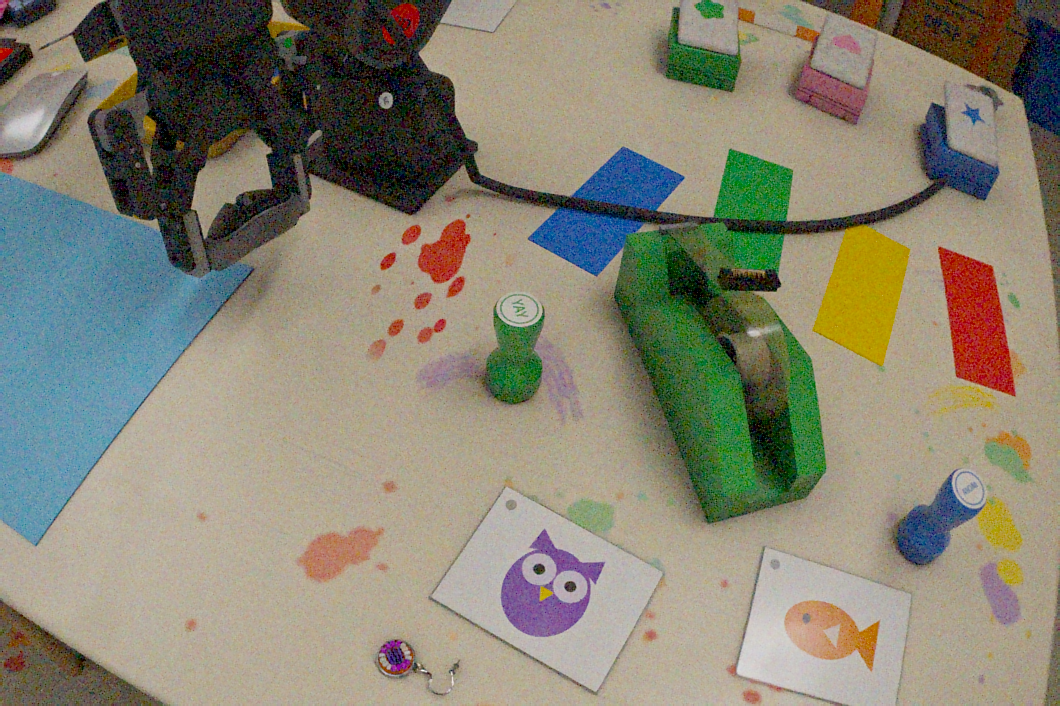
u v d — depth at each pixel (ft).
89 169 1.805
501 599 1.267
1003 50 5.028
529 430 1.423
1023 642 1.199
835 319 1.546
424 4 1.384
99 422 1.432
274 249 1.641
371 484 1.373
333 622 1.255
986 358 1.506
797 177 1.770
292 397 1.459
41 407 1.451
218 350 1.514
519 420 1.433
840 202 1.732
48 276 1.622
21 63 2.081
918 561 1.269
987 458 1.389
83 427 1.428
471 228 1.663
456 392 1.462
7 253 1.666
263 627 1.249
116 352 1.512
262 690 1.199
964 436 1.414
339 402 1.453
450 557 1.308
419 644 1.238
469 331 1.529
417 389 1.465
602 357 1.499
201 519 1.339
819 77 1.842
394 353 1.505
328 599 1.273
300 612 1.262
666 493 1.361
